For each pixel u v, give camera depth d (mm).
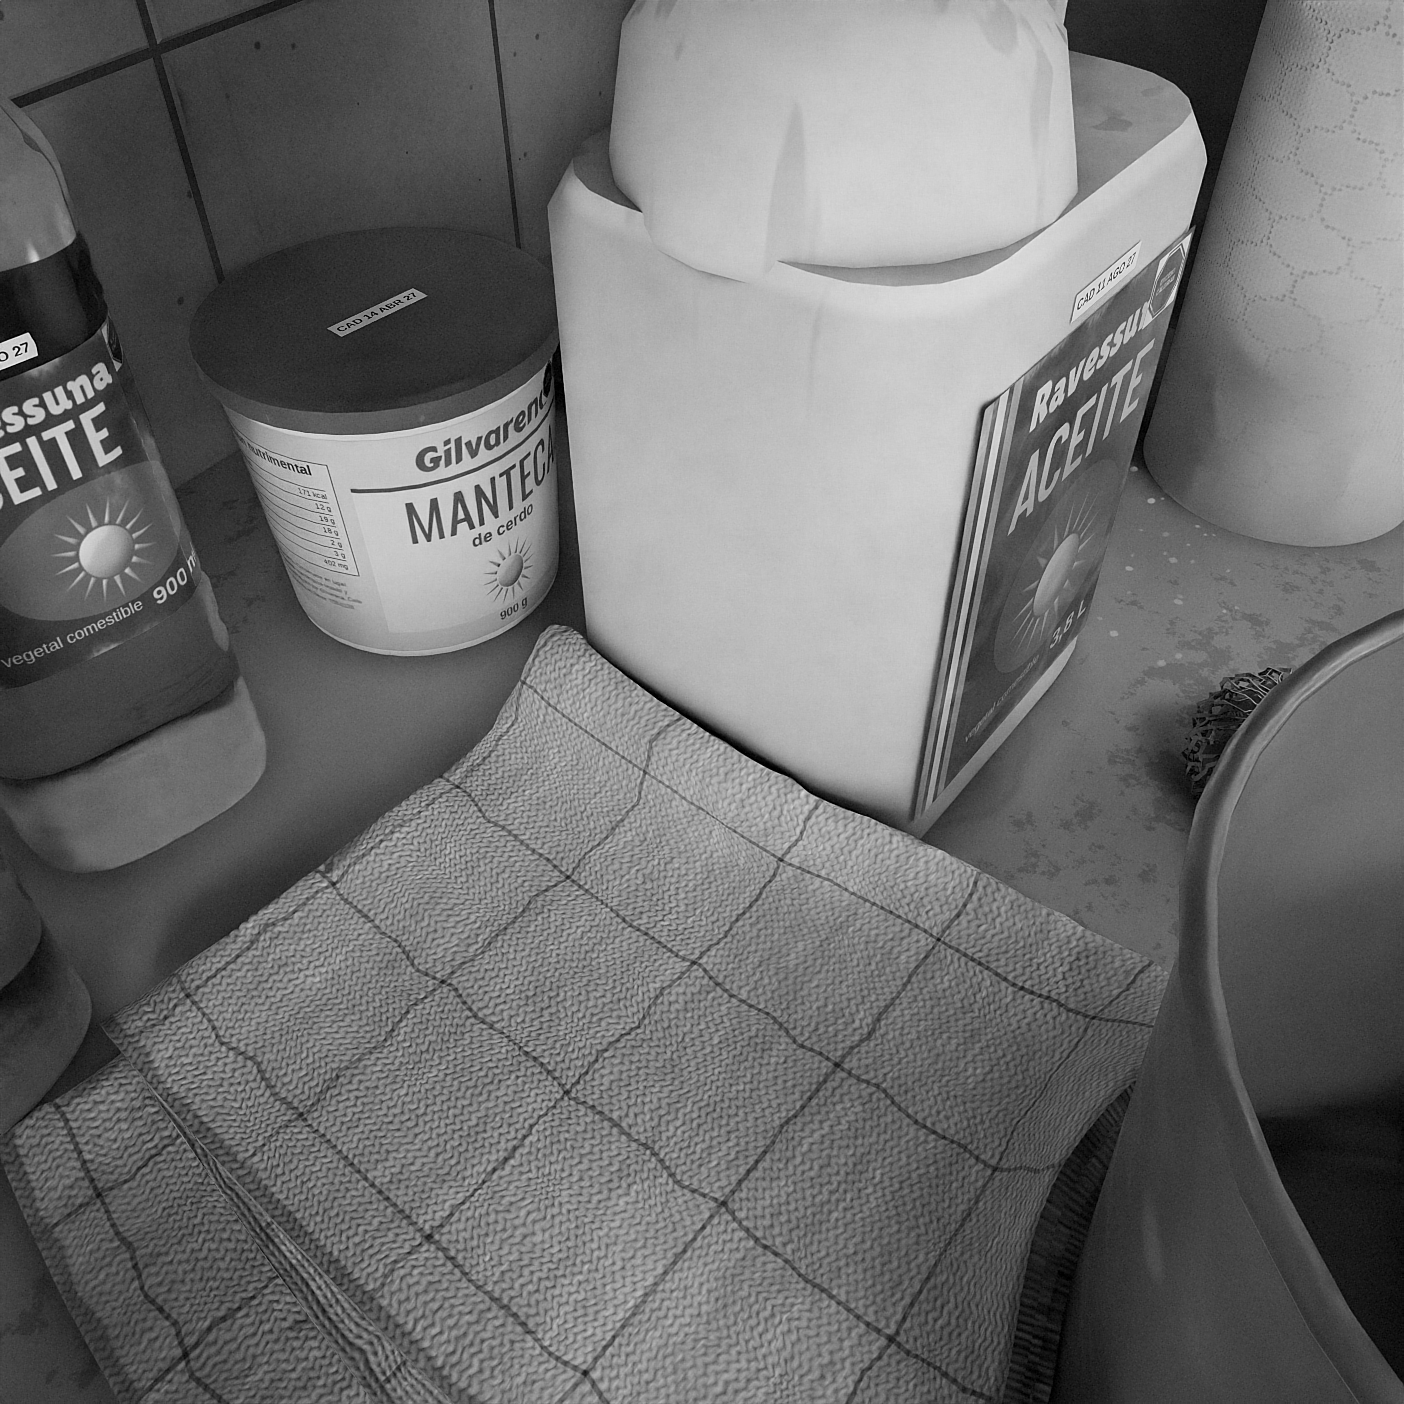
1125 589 502
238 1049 347
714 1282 304
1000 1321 279
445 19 640
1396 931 268
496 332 425
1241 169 458
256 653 482
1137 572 509
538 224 760
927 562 310
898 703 343
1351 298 447
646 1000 357
